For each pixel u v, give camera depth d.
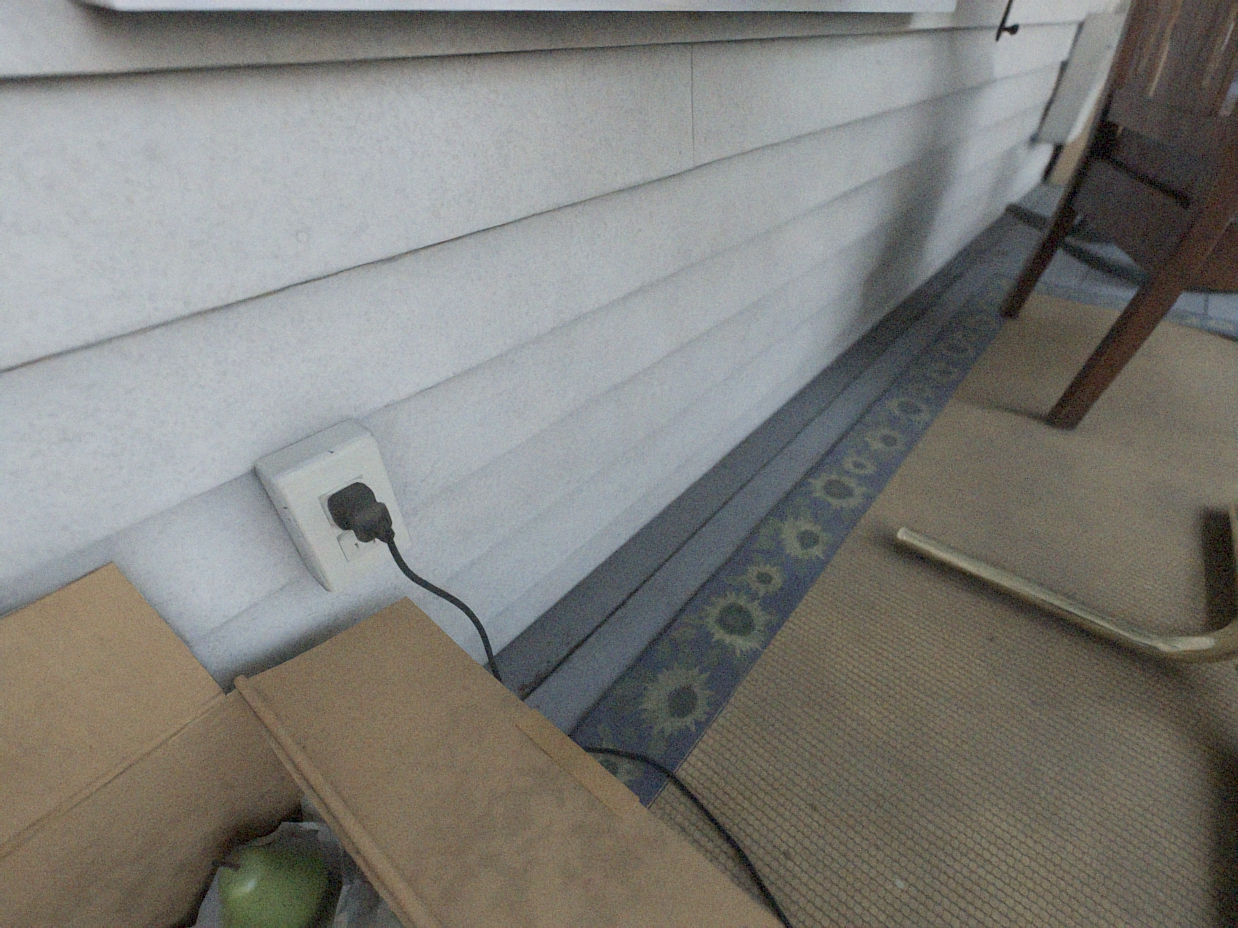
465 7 0.299
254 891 0.374
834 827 0.555
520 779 0.357
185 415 0.335
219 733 0.384
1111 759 0.603
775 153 0.739
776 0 0.496
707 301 0.753
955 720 0.638
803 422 1.118
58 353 0.285
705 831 0.553
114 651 0.315
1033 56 1.564
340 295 0.381
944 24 0.962
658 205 0.597
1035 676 0.679
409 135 0.369
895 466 0.998
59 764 0.316
